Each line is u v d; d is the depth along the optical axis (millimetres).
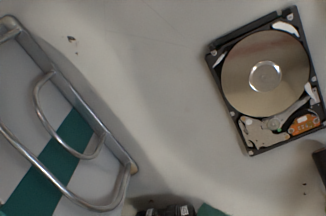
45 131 221
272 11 234
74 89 259
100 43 243
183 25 238
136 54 248
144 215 298
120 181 279
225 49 245
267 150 287
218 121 279
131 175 302
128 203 324
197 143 290
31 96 224
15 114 202
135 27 238
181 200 324
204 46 246
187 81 260
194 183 313
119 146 286
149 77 258
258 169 306
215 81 254
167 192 318
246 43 239
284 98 262
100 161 265
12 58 224
